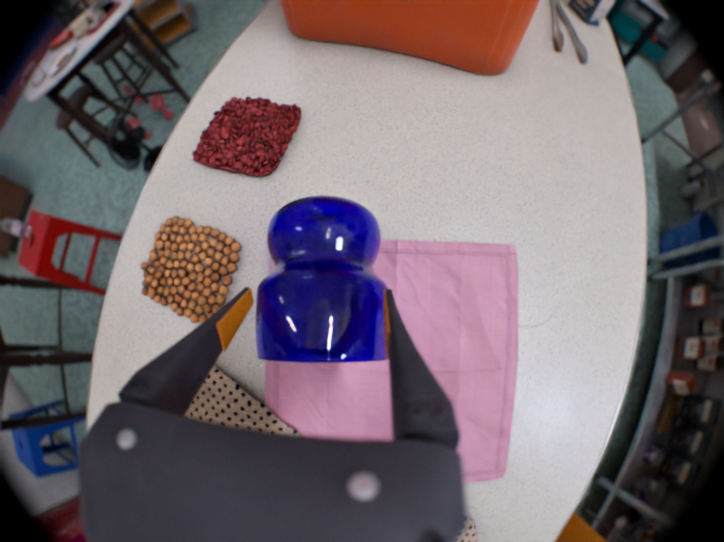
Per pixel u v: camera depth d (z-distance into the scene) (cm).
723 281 78.9
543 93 26.3
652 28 68.8
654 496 68.4
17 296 127.2
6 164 156.8
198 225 25.8
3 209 111.6
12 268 131.8
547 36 28.0
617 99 26.0
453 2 18.7
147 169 128.1
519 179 24.8
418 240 24.4
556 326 22.5
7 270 132.3
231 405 21.7
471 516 20.1
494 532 19.5
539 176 24.7
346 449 6.2
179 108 136.0
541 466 20.4
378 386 22.6
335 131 26.4
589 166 24.6
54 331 120.2
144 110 139.0
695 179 105.6
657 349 100.2
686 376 67.7
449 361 22.5
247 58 29.1
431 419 7.7
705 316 81.3
